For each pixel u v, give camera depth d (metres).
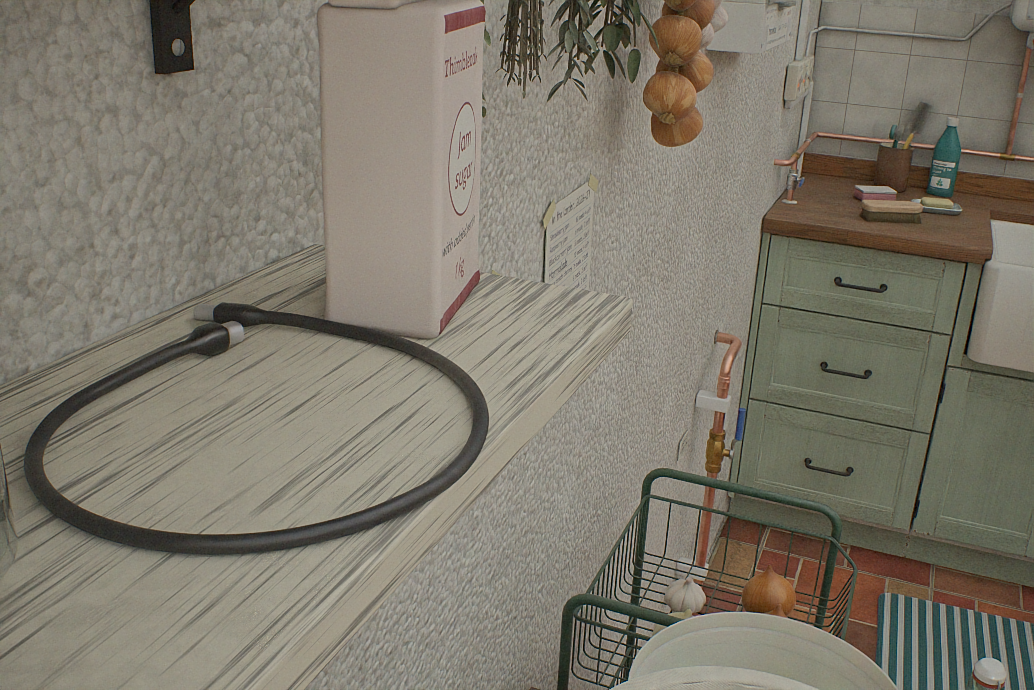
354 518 0.331
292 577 0.310
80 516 0.324
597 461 1.412
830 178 2.912
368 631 0.825
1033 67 2.648
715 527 2.699
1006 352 2.321
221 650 0.277
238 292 0.549
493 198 0.904
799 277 2.509
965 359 2.412
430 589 0.932
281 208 0.607
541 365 0.472
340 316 0.497
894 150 2.724
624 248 1.342
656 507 1.875
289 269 0.589
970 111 2.747
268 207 0.595
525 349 0.489
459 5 0.470
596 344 0.513
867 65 2.813
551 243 1.058
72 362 0.454
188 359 0.462
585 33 0.825
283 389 0.436
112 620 0.286
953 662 2.298
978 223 2.498
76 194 0.455
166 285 0.524
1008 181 2.758
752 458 2.718
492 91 0.860
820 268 2.480
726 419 2.518
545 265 1.053
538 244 1.034
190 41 0.495
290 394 0.432
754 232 2.394
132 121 0.480
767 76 2.176
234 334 0.471
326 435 0.398
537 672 1.323
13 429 0.391
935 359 2.437
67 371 0.444
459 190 0.499
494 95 0.866
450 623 0.995
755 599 1.353
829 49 2.838
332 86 0.457
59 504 0.330
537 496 1.184
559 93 1.011
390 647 0.871
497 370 0.464
